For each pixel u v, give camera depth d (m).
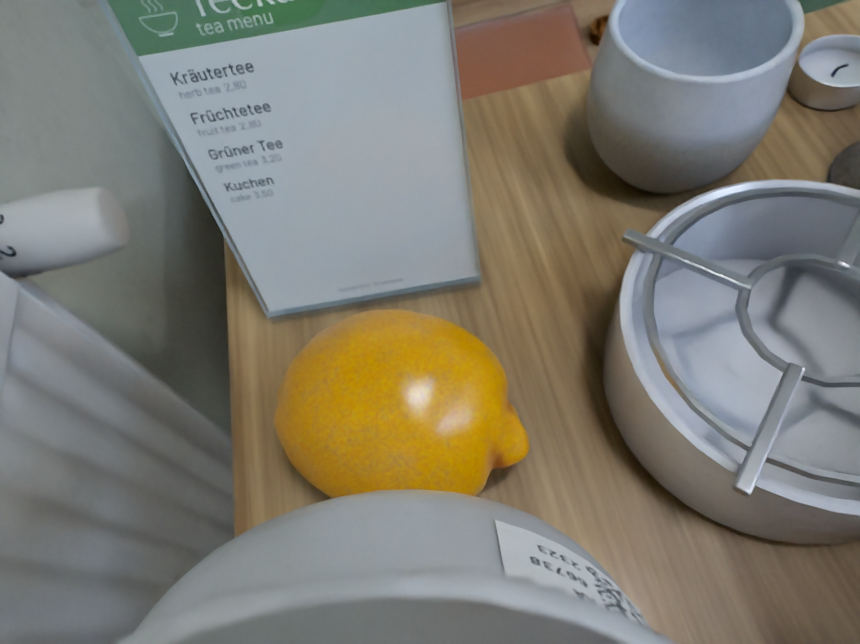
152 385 0.520
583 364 0.270
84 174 0.686
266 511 0.252
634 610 0.078
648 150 0.269
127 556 0.419
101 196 0.381
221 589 0.071
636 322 0.271
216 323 0.982
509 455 0.214
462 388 0.200
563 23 0.778
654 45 0.310
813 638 0.212
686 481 0.217
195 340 0.878
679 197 0.310
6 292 0.364
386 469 0.196
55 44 0.706
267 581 0.069
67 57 0.724
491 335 0.282
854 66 0.331
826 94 0.320
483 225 0.314
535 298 0.289
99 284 0.656
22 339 0.368
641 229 0.303
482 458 0.203
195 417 0.589
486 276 0.298
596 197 0.316
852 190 0.234
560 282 0.292
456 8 0.874
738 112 0.249
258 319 0.300
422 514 0.081
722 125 0.252
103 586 0.386
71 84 0.714
